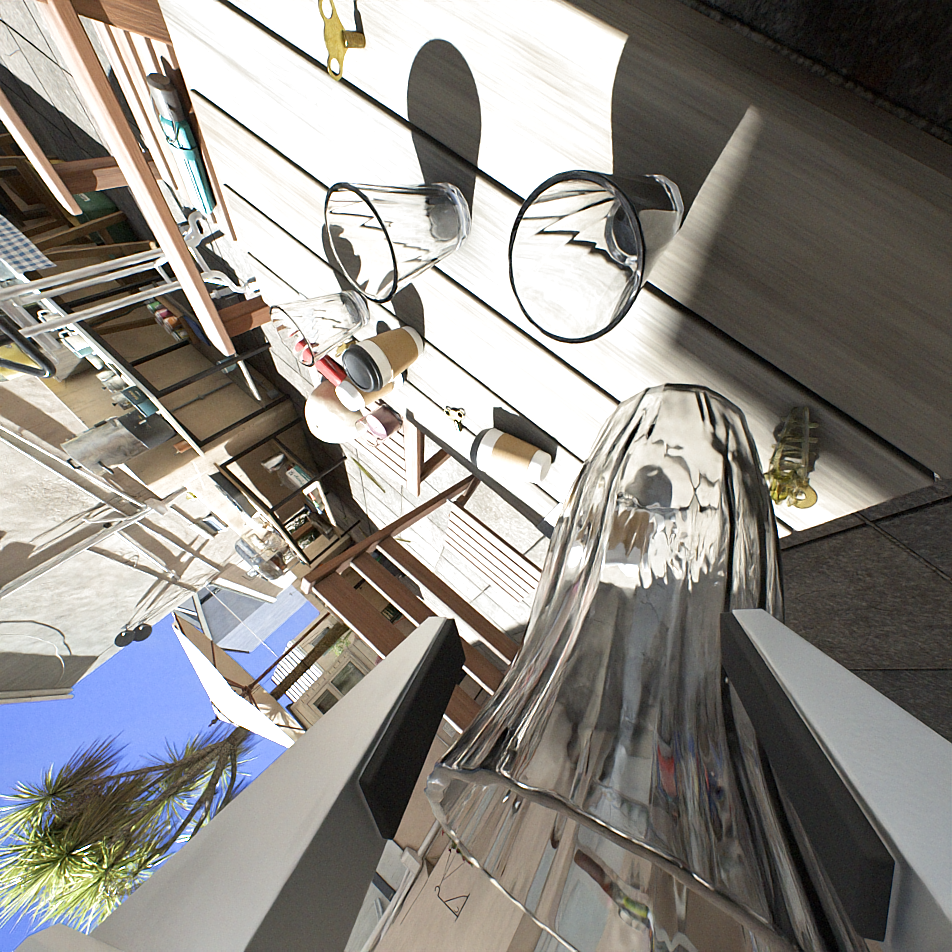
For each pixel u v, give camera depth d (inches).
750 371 10.96
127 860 177.21
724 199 8.93
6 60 79.20
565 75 9.28
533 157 10.90
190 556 334.98
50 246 85.30
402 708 2.06
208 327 30.17
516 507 25.03
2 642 241.21
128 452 83.25
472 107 11.05
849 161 7.47
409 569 30.09
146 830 187.19
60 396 93.88
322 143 15.41
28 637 254.72
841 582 35.83
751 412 11.69
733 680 2.15
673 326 11.49
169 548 306.96
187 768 225.59
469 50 10.19
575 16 8.51
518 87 10.04
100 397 96.26
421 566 30.90
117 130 18.33
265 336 88.76
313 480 104.95
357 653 241.61
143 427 83.73
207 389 104.96
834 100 13.76
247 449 104.66
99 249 86.94
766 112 7.74
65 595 256.02
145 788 195.71
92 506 228.53
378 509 127.42
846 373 9.61
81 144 83.38
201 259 58.17
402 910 181.28
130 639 321.41
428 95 11.60
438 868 180.38
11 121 27.89
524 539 72.58
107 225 92.72
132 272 71.26
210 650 203.93
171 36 16.85
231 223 34.99
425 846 201.02
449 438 24.66
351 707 2.09
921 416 9.24
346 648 240.38
